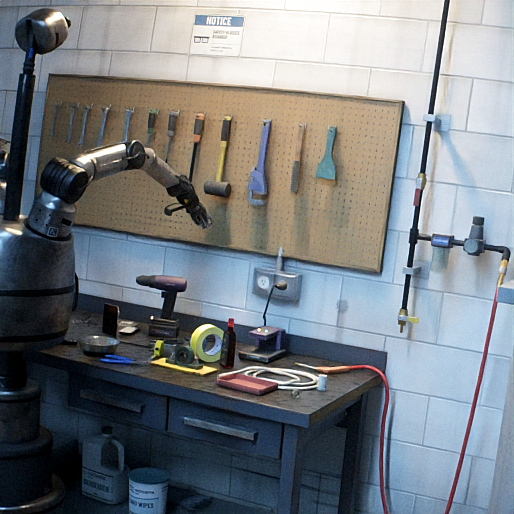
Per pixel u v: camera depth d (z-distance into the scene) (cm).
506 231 304.3
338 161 311.8
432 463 319.4
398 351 317.4
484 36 298.3
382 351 317.9
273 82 316.7
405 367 317.5
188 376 265.5
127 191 332.0
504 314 307.6
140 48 327.4
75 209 228.6
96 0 329.9
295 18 312.3
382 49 306.6
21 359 235.3
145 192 330.2
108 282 341.3
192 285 332.8
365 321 318.9
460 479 317.7
